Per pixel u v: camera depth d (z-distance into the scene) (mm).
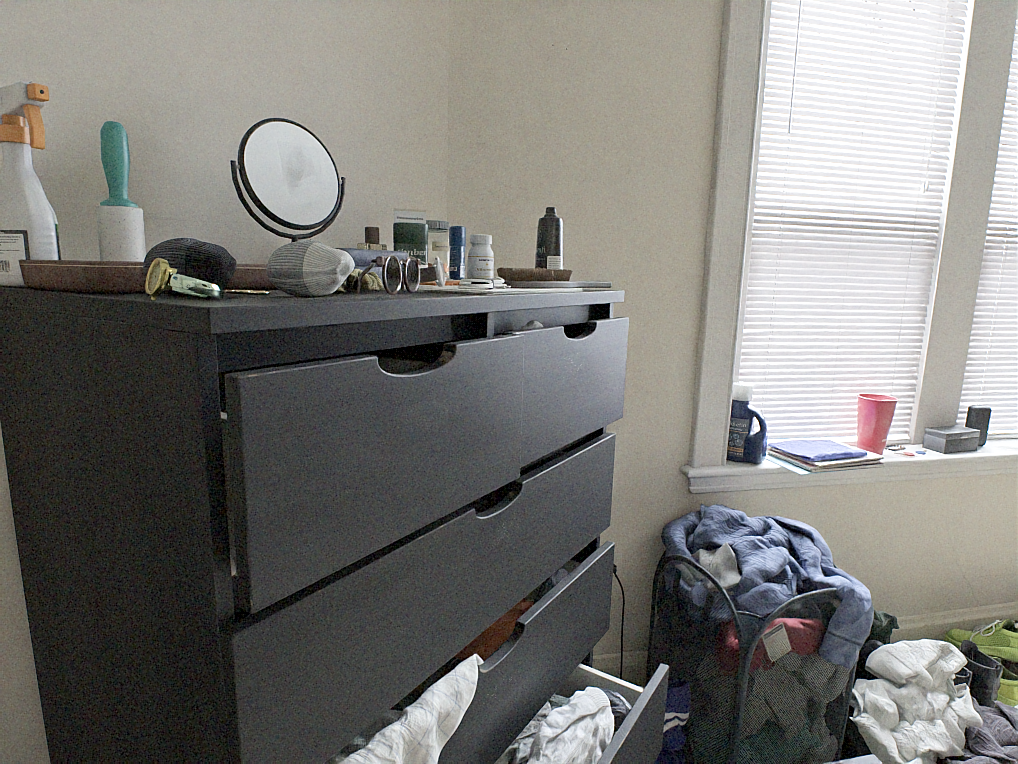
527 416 832
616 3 1446
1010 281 1969
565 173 1496
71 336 579
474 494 709
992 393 2040
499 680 856
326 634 579
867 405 1826
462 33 1387
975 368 2008
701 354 1639
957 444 1897
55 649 731
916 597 2000
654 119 1518
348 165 1185
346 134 1171
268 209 895
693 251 1605
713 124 1552
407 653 689
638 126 1512
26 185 670
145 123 862
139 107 852
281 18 1022
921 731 1447
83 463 604
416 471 614
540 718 1057
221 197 973
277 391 462
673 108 1523
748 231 1723
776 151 1720
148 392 509
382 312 591
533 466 1178
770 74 1675
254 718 518
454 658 976
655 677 1122
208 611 505
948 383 1973
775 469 1725
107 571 609
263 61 1005
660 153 1537
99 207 753
